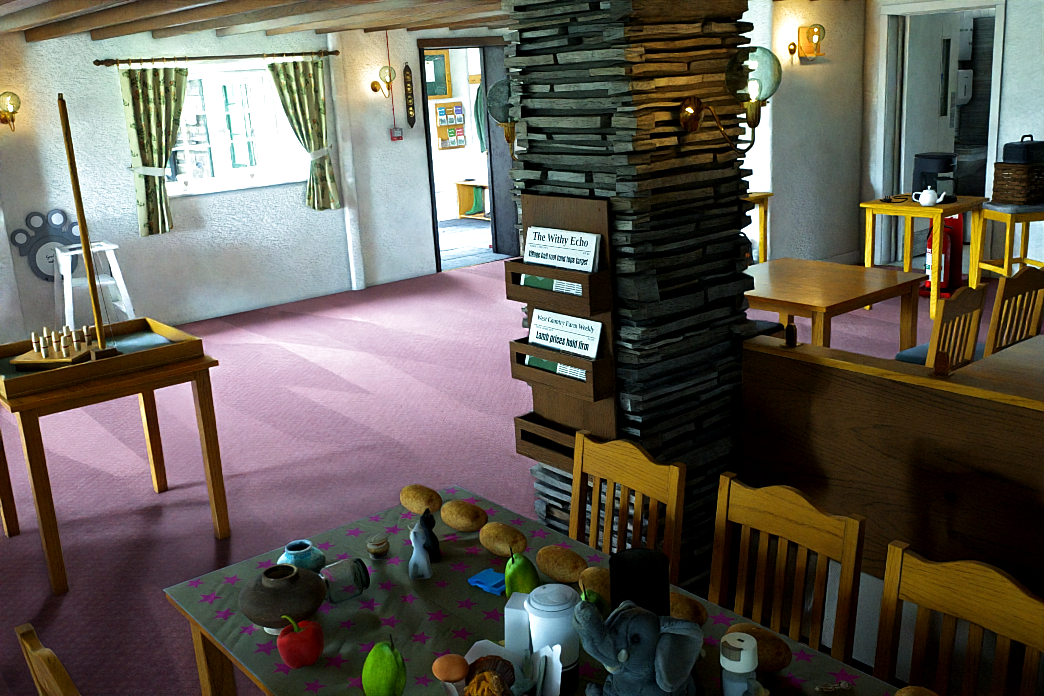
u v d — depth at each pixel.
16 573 3.928
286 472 4.789
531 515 4.166
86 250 3.700
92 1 4.495
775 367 2.905
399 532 2.347
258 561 2.246
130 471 4.920
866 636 2.852
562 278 2.788
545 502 3.271
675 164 2.753
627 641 1.496
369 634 1.923
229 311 8.193
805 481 2.906
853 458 2.763
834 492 2.835
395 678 1.665
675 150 2.774
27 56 6.975
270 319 7.938
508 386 5.888
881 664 1.964
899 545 1.929
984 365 3.306
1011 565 2.471
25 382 3.611
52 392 3.638
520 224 3.051
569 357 2.834
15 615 3.608
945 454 2.547
